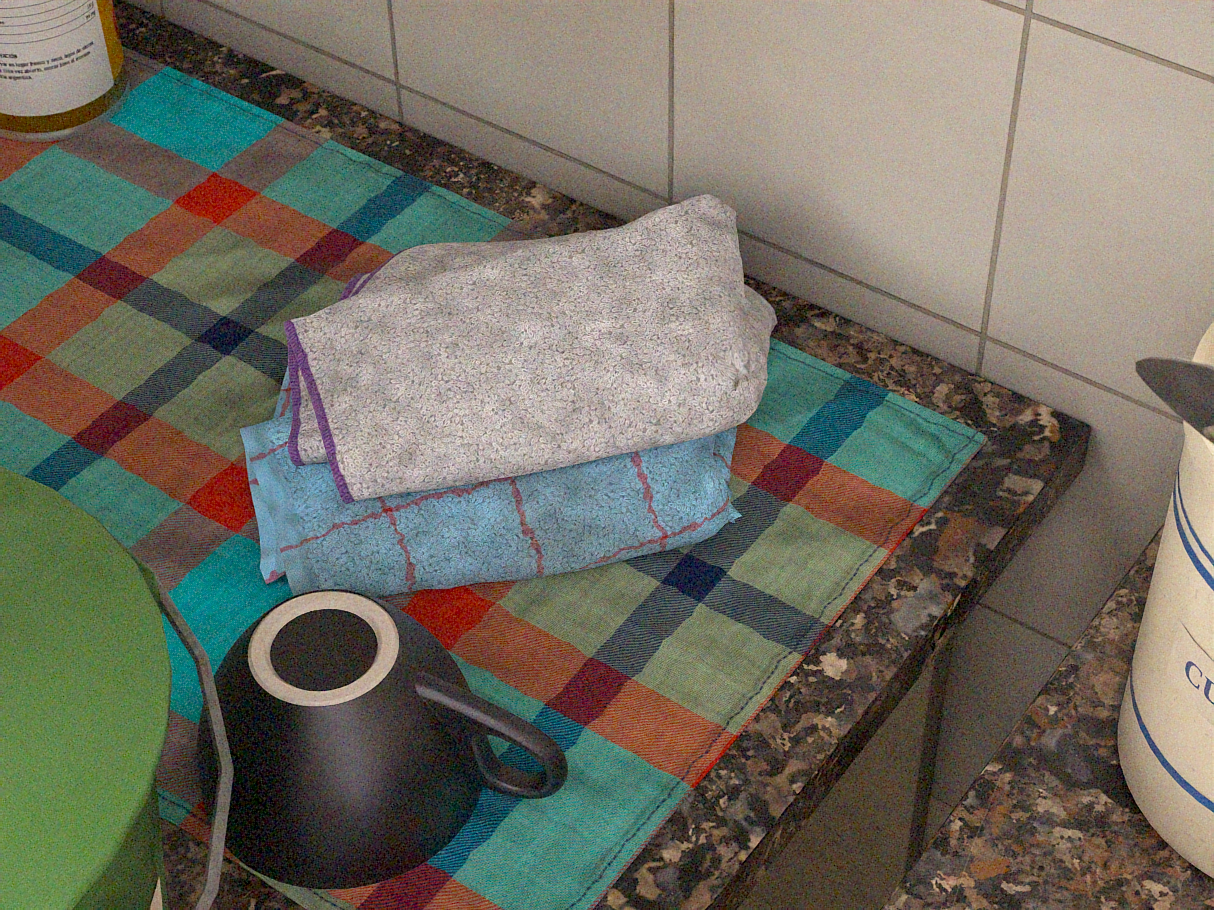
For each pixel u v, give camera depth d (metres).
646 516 0.793
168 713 0.546
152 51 1.050
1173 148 0.759
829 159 0.860
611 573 0.808
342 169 0.982
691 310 0.801
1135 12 0.735
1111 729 0.730
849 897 1.144
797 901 1.178
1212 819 0.669
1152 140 0.762
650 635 0.787
